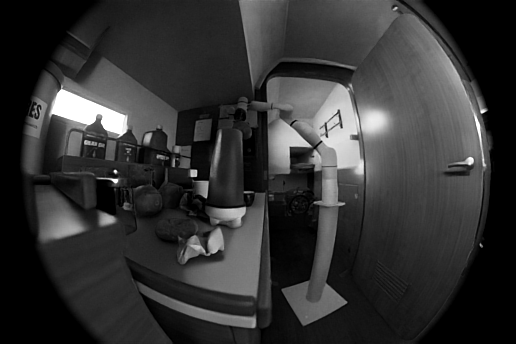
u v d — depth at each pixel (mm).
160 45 334
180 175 770
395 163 522
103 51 190
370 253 637
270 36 622
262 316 63
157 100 727
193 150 972
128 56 307
